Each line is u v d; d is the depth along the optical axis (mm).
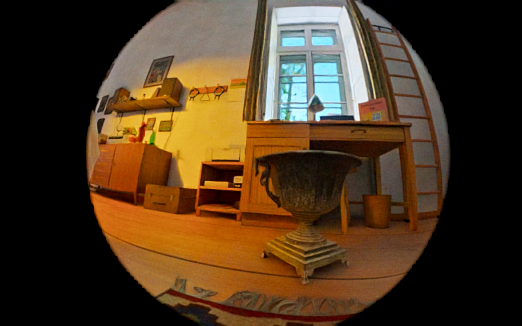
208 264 446
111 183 1381
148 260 399
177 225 875
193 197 1468
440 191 1214
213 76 2011
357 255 555
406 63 1695
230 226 989
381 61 1636
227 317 227
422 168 1406
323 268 455
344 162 448
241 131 1765
